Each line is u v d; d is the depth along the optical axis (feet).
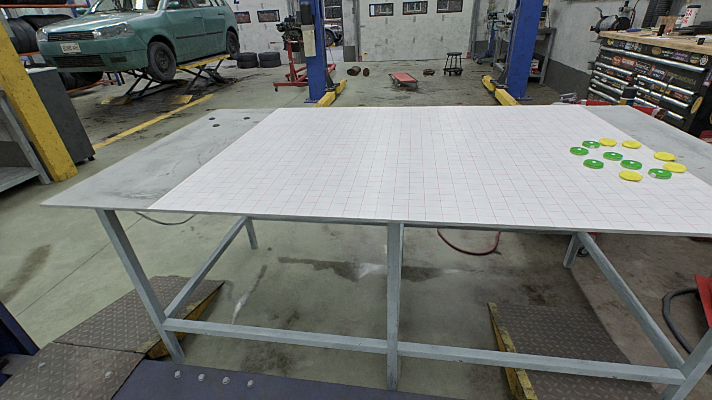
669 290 5.693
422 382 4.524
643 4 11.362
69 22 16.452
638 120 4.303
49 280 6.708
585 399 3.716
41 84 10.557
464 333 5.159
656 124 4.141
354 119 4.944
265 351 5.058
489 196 2.812
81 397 3.985
